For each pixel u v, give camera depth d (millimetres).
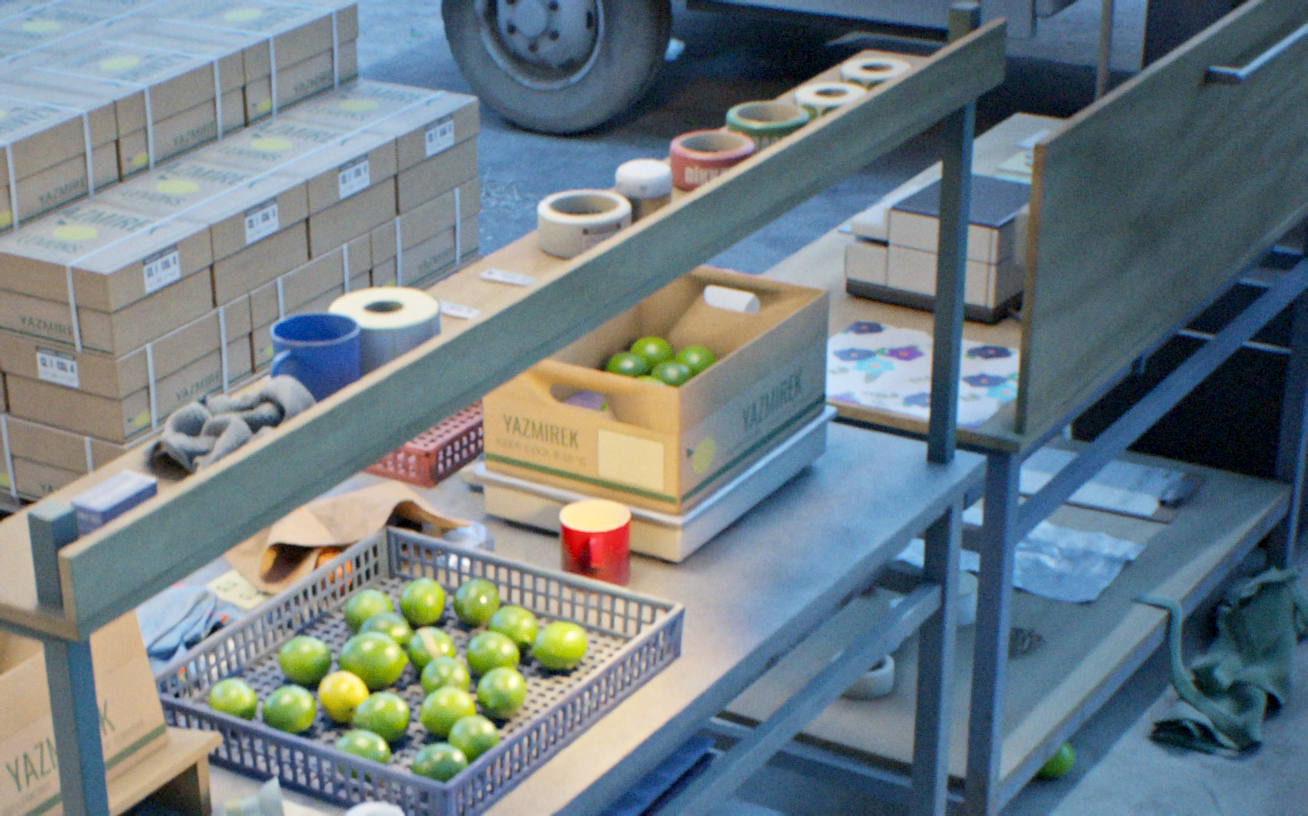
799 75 8164
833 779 4300
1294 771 4537
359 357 2586
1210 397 5176
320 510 3617
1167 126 3980
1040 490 4062
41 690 2825
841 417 4007
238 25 5813
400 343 2625
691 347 3747
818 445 3708
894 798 4244
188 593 3408
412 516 3516
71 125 5295
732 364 3448
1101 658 4500
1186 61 3976
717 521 3519
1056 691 4411
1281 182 4471
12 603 2279
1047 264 3738
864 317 4256
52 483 5356
